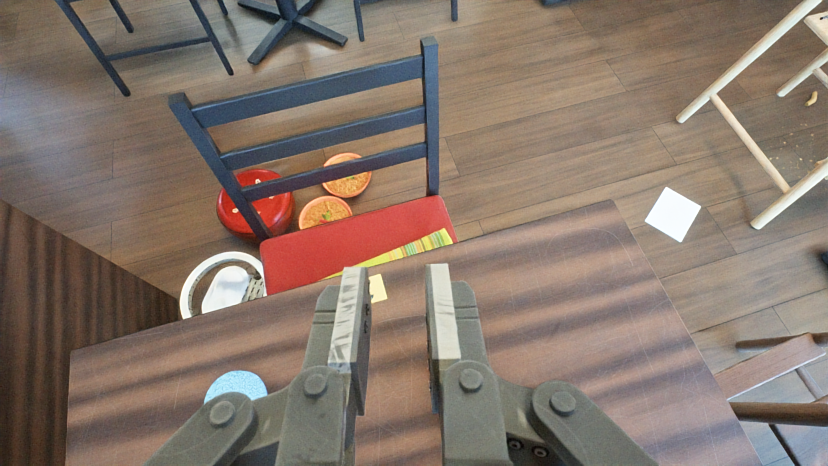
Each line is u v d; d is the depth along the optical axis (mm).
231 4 1949
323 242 900
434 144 829
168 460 81
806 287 1328
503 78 1725
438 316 111
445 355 101
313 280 864
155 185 1529
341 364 100
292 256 888
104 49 1836
